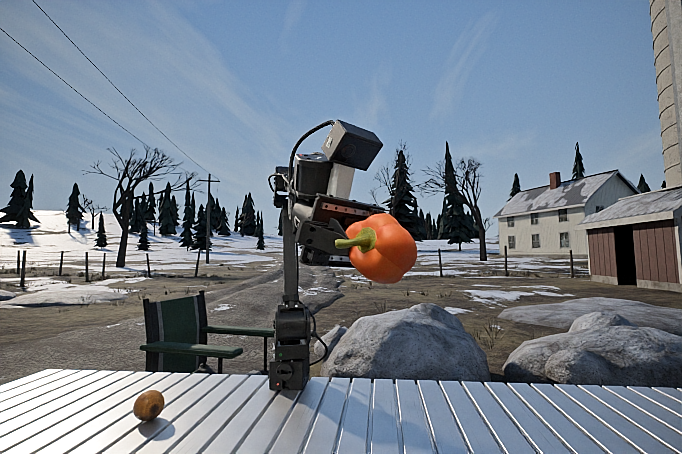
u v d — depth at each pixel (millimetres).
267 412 723
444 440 609
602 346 2920
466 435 625
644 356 2770
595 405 743
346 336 3356
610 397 783
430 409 730
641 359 2760
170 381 905
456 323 3434
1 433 646
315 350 3527
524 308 6563
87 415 716
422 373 2856
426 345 2997
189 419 695
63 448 594
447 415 703
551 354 3022
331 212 431
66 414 721
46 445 608
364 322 3390
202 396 813
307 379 894
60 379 927
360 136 438
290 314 854
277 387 844
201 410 735
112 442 613
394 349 2973
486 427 677
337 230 399
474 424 665
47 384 892
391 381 892
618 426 653
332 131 447
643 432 630
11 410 742
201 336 2360
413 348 2975
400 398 787
